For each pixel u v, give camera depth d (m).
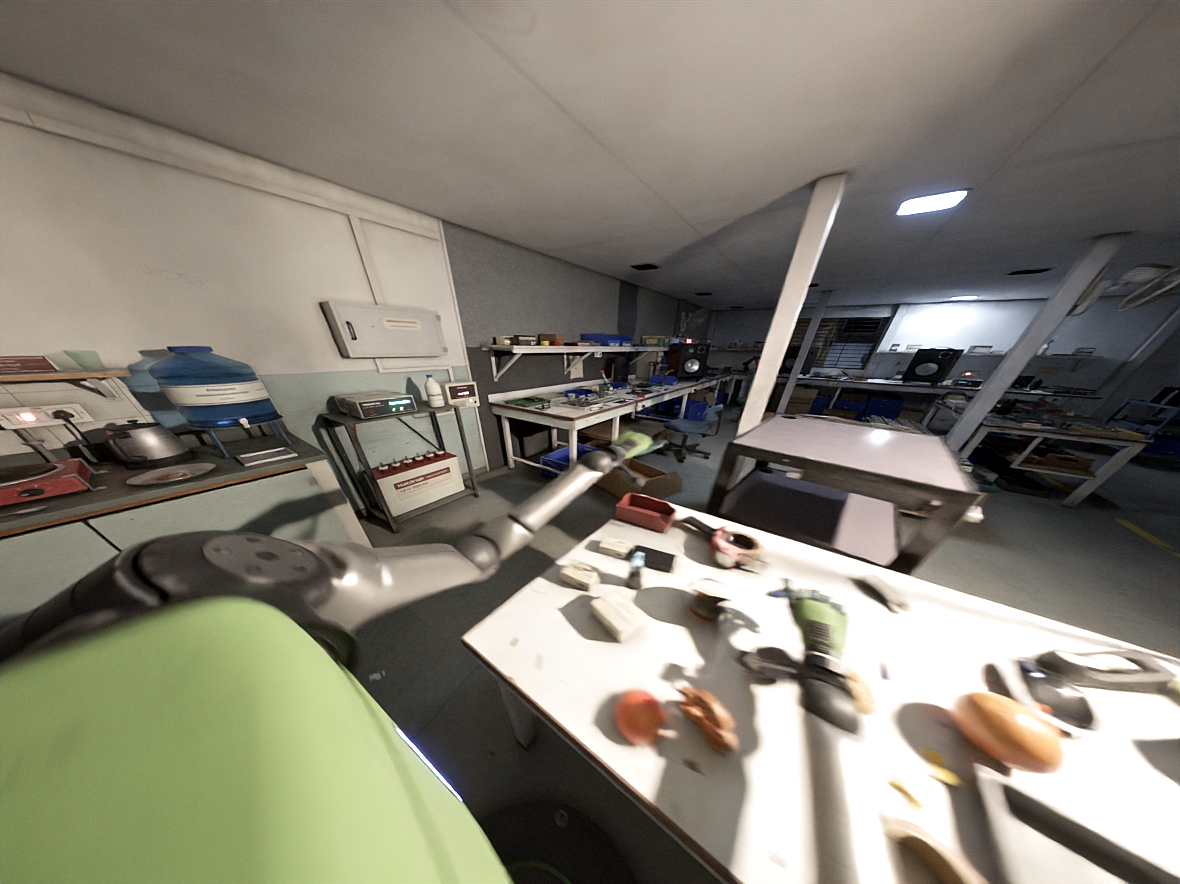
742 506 1.198
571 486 0.591
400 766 0.091
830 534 1.031
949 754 0.420
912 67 0.754
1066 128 0.948
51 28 0.703
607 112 0.923
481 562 0.474
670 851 0.705
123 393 1.136
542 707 0.464
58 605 0.140
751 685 0.500
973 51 0.711
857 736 0.356
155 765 0.066
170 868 0.054
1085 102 0.849
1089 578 1.589
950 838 0.348
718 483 1.082
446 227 1.810
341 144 1.103
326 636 0.163
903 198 1.409
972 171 1.186
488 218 1.741
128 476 1.028
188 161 1.079
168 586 0.147
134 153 0.998
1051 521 2.119
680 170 1.221
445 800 0.124
